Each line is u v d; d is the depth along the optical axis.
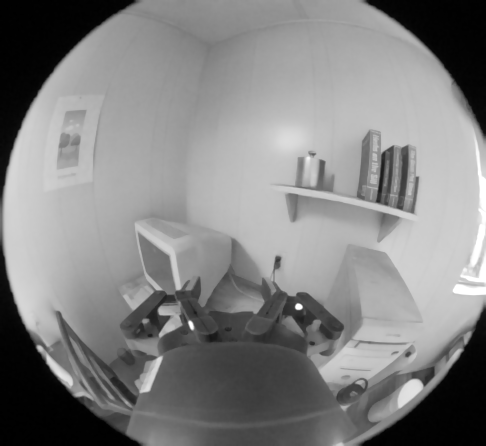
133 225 0.676
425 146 0.290
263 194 0.718
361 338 0.178
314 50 0.385
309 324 0.090
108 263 0.553
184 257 0.434
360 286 0.278
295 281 0.733
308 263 0.682
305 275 0.701
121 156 0.526
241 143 0.711
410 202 0.297
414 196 0.289
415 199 0.282
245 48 0.530
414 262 0.412
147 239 0.504
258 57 0.525
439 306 0.286
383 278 0.295
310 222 0.641
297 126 0.567
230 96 0.670
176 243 0.424
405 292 0.223
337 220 0.581
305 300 0.109
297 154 0.601
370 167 0.345
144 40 0.246
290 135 0.593
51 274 0.228
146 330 0.065
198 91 0.757
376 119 0.391
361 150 0.467
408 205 0.303
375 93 0.345
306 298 0.112
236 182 0.773
